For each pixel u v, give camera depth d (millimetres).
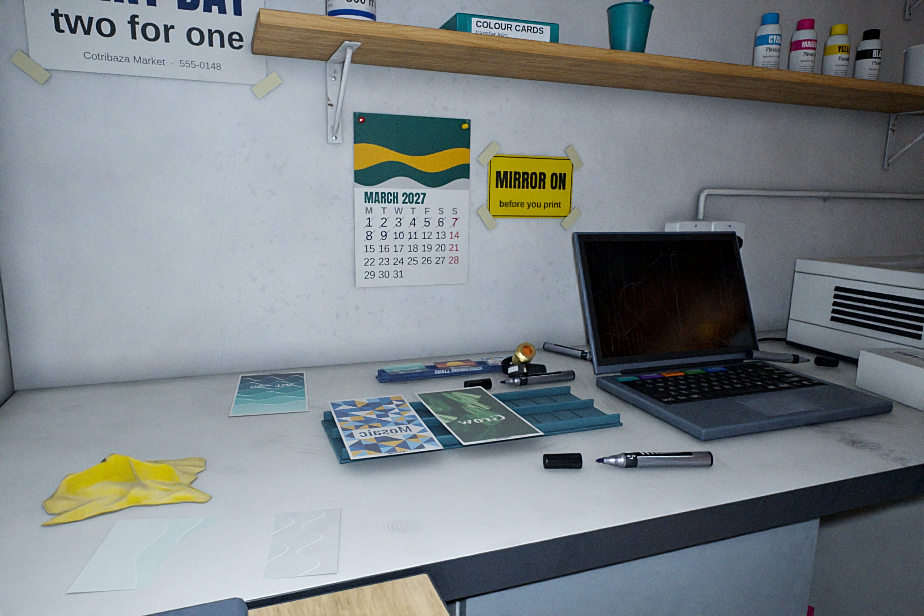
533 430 731
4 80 825
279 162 966
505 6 1049
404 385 946
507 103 1081
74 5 835
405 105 1019
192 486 608
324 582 467
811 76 1066
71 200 876
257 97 938
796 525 703
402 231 1052
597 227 1191
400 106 1016
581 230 1180
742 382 929
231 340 988
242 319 988
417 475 647
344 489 613
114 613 429
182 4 879
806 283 1192
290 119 960
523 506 587
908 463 700
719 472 668
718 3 1198
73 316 903
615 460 668
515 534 538
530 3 1064
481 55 899
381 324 1072
